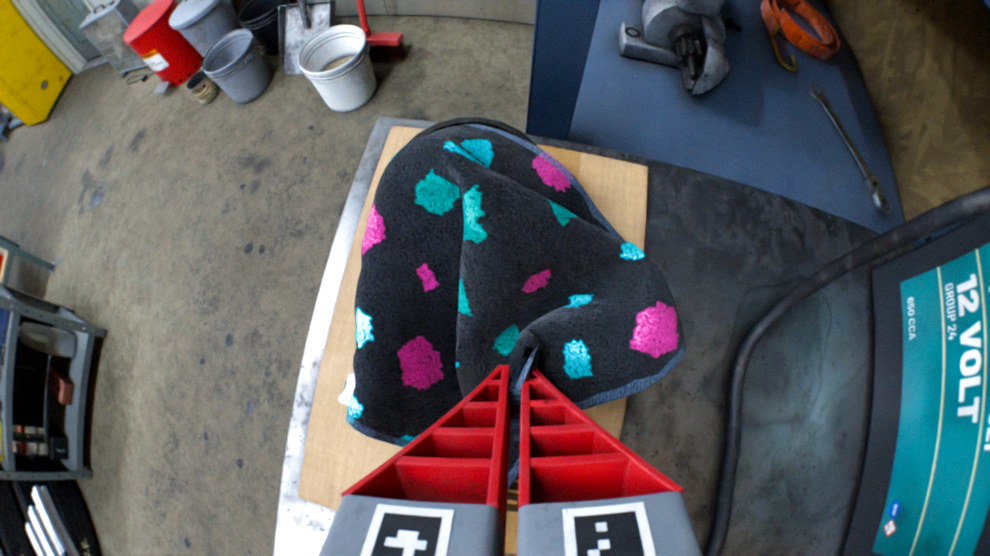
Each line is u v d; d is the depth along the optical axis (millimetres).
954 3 133
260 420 1009
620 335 157
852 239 228
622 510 74
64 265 1163
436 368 184
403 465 95
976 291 107
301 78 1346
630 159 244
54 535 140
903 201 327
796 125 350
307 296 1108
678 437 198
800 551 170
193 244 1164
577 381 151
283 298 1108
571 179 207
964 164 206
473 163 158
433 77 1317
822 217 233
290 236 1161
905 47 273
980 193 57
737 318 215
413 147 170
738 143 341
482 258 156
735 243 228
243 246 1156
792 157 338
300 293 1111
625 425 201
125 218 1209
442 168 162
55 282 1141
